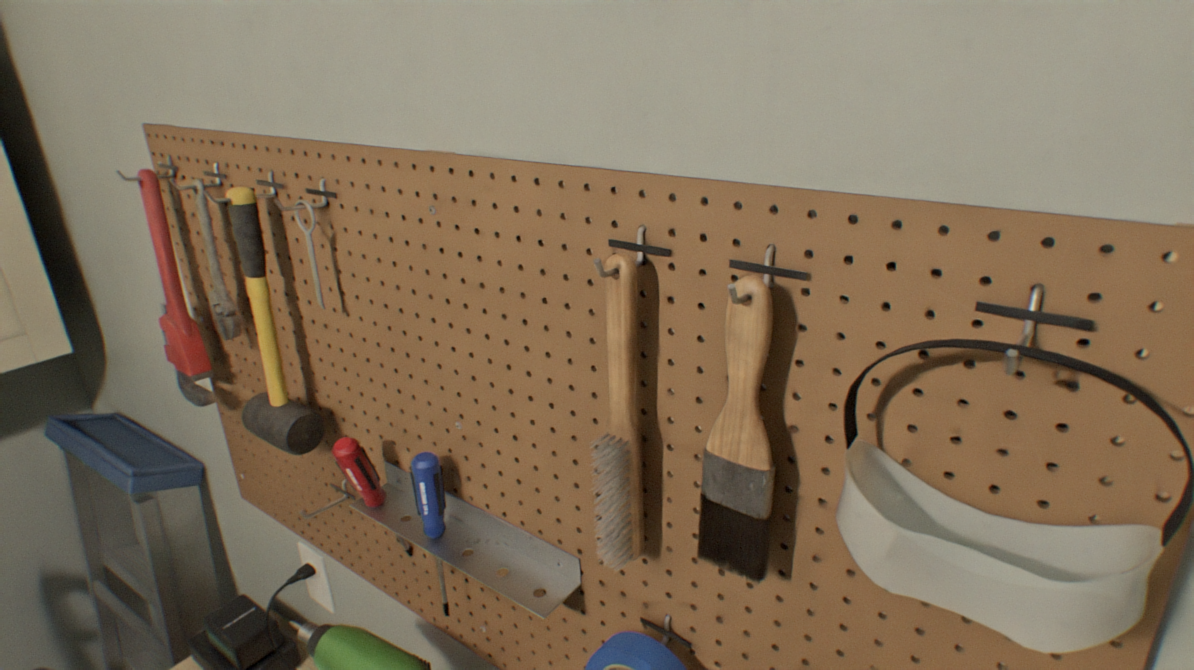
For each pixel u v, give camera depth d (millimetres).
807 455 487
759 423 461
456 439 739
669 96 489
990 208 371
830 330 447
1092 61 345
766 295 431
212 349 1050
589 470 628
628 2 485
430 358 720
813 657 542
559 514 675
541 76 550
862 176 428
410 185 651
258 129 823
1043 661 432
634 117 512
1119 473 374
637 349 549
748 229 458
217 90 850
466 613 845
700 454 544
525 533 715
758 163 466
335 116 726
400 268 701
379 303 744
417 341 724
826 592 514
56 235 1397
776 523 522
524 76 560
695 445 545
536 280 591
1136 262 340
